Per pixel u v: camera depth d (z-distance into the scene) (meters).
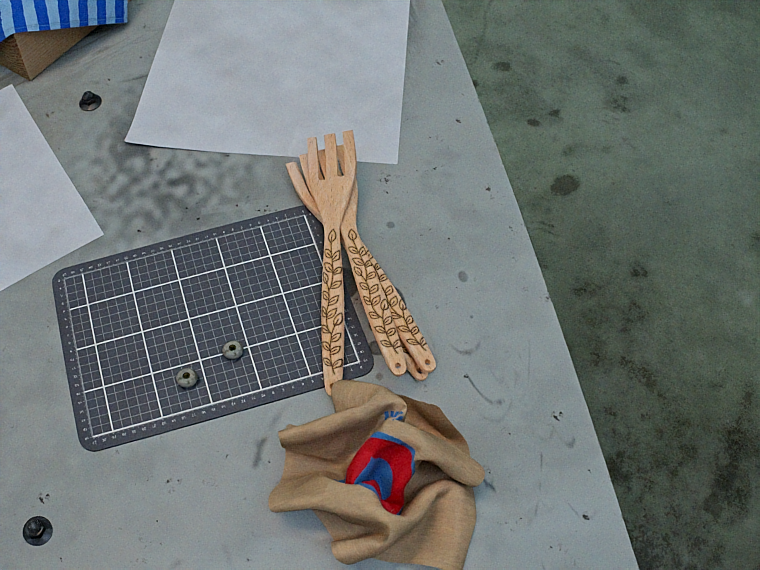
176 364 0.841
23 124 1.011
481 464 0.797
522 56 2.418
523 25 2.493
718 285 2.014
